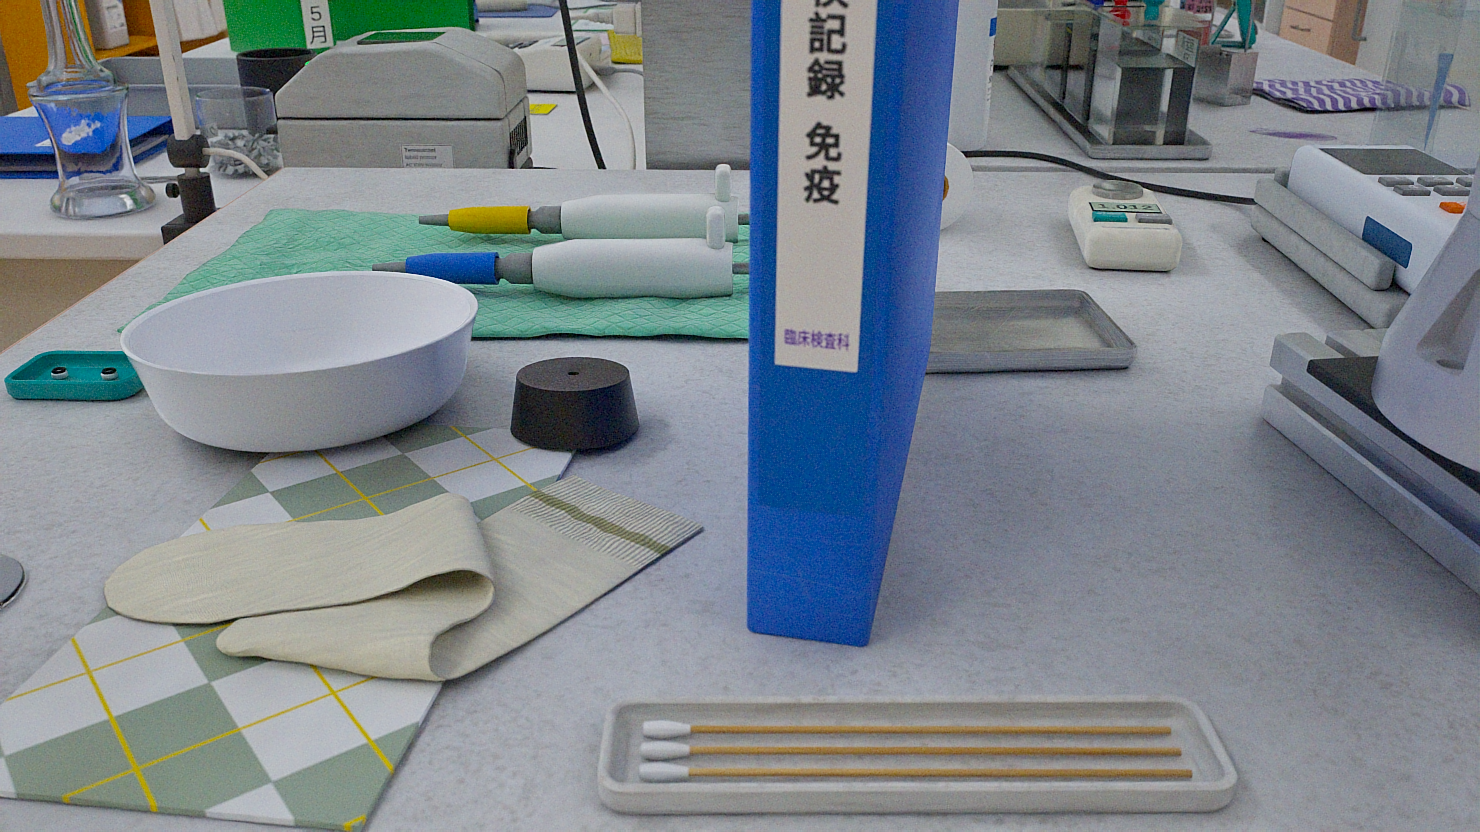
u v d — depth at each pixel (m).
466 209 0.786
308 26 1.724
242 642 0.385
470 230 0.787
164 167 1.250
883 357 0.352
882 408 0.360
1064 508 0.483
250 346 0.604
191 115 1.016
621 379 0.529
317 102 1.031
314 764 0.345
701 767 0.343
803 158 0.330
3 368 0.614
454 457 0.518
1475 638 0.404
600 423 0.521
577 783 0.342
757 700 0.360
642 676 0.386
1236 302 0.698
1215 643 0.401
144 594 0.419
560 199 0.903
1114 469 0.513
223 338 0.595
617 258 0.683
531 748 0.355
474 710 0.371
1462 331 0.428
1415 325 0.439
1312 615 0.416
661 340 0.647
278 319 0.612
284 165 1.054
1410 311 0.448
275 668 0.385
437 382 0.532
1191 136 1.056
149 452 0.529
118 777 0.340
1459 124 1.137
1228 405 0.571
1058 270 0.751
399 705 0.369
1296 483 0.501
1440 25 3.678
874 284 0.341
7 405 0.573
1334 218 0.717
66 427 0.551
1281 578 0.437
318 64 1.018
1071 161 0.986
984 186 0.935
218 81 1.576
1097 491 0.495
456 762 0.350
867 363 0.353
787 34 0.316
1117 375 0.603
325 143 1.044
